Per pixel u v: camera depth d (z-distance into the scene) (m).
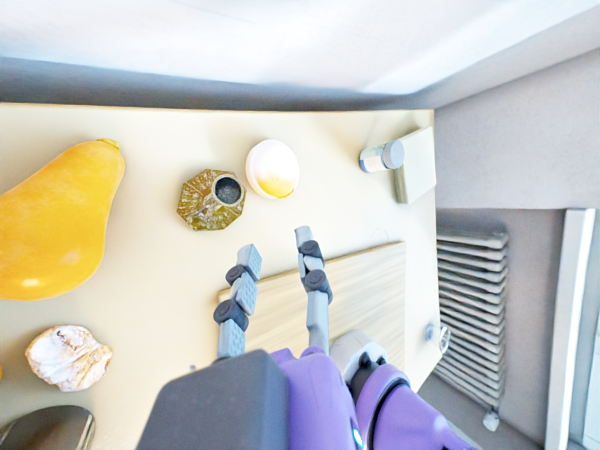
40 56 0.188
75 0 0.145
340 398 0.067
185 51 0.208
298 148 0.310
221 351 0.101
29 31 0.163
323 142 0.336
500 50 0.380
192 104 0.325
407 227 0.511
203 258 0.250
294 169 0.277
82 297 0.197
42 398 0.191
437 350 0.681
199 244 0.246
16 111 0.169
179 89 0.275
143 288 0.221
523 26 0.312
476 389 1.062
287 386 0.067
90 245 0.162
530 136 0.639
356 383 0.335
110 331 0.210
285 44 0.224
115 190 0.185
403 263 0.490
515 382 1.046
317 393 0.066
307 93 0.365
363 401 0.302
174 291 0.236
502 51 0.387
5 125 0.167
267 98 0.353
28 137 0.173
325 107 0.466
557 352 0.719
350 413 0.075
